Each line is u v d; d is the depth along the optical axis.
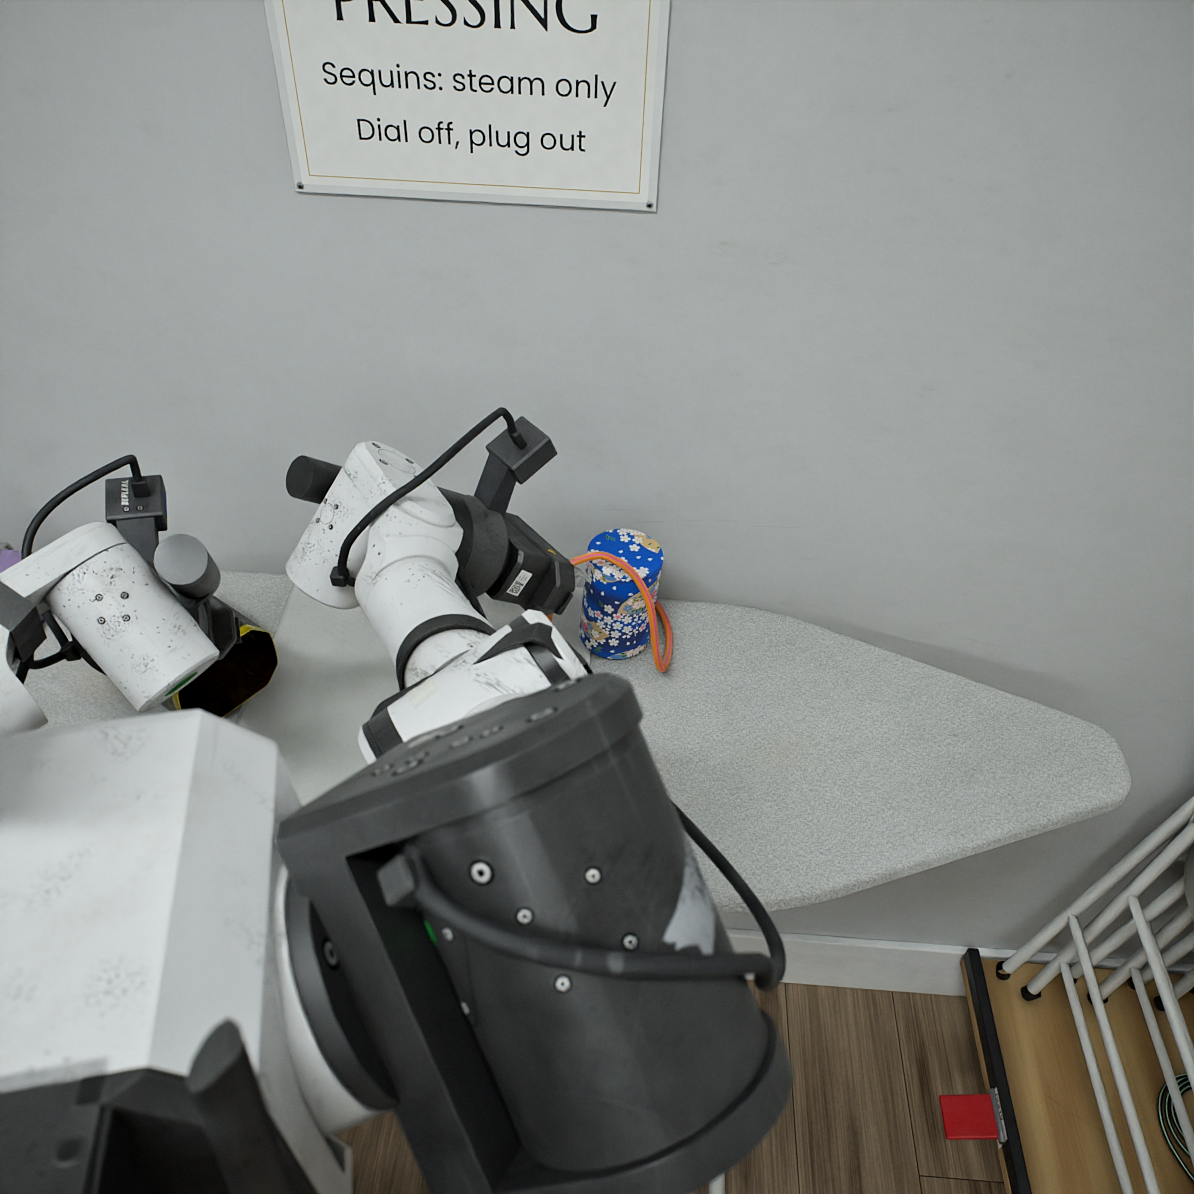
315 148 0.888
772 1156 1.571
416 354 1.020
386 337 1.010
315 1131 0.319
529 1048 0.314
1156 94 0.819
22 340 1.040
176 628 0.696
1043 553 1.133
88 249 0.969
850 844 0.942
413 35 0.823
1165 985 1.309
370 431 1.085
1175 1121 1.483
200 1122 0.262
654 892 0.318
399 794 0.309
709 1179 0.309
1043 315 0.949
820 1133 1.597
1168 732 1.311
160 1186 0.274
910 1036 1.712
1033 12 0.787
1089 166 0.859
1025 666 1.250
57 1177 0.235
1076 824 1.449
